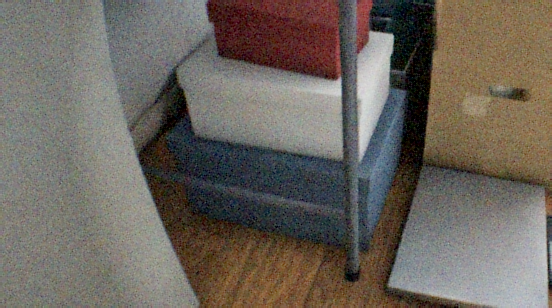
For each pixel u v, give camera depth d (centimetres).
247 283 78.8
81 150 37.1
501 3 81.2
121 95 92.2
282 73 73.5
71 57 34.2
